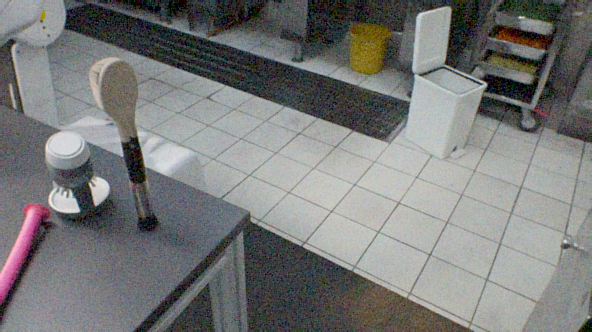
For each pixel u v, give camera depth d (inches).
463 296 63.89
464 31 113.29
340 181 83.21
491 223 76.10
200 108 101.77
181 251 26.55
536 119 97.26
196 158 63.74
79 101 101.80
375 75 119.38
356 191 81.16
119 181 31.32
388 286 64.68
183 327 57.92
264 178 82.91
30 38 42.56
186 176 62.74
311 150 90.68
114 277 24.85
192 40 132.79
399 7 129.83
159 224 28.21
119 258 25.92
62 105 100.10
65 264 25.40
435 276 66.52
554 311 40.14
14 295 23.64
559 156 93.02
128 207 29.30
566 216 78.40
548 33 88.10
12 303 23.26
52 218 28.20
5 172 31.53
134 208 29.25
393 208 77.97
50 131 35.78
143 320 22.83
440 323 60.12
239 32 139.04
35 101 47.31
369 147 92.48
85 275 24.86
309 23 115.40
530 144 96.12
